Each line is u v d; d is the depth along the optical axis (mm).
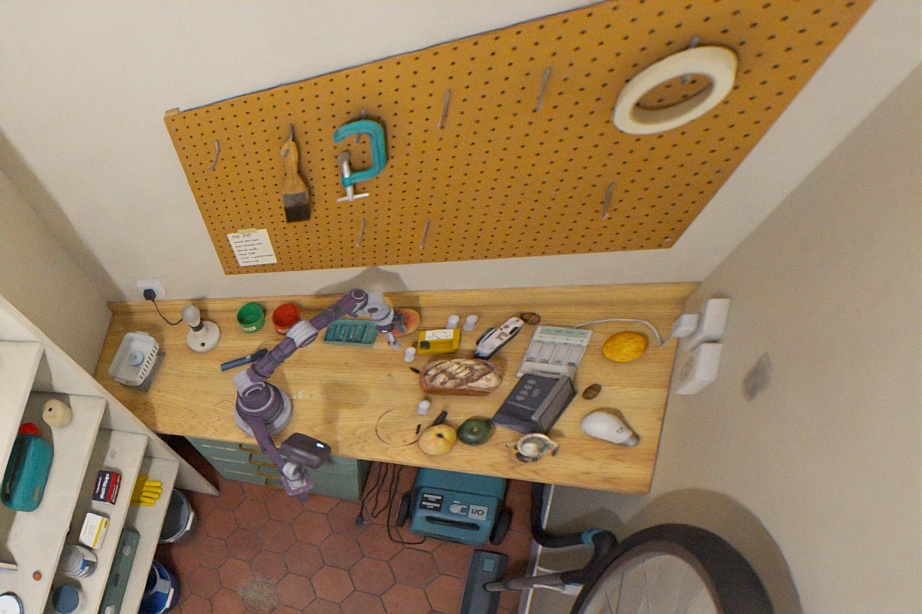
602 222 1003
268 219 1254
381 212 1134
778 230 878
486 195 1017
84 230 1553
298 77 916
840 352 683
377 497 2136
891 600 539
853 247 704
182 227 1410
